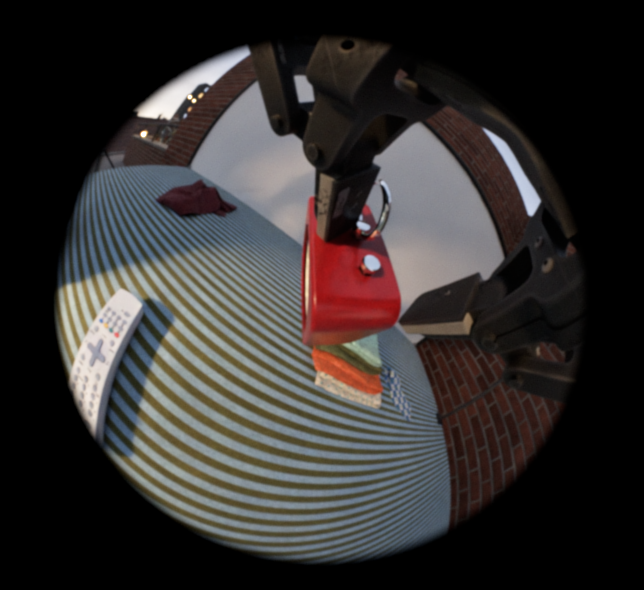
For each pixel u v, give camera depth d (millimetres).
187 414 85
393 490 108
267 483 74
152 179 192
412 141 341
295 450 128
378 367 287
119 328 57
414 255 614
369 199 529
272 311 283
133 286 101
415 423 308
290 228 632
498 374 393
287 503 58
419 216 523
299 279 438
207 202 317
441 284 656
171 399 82
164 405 71
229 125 332
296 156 459
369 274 62
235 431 108
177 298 156
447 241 546
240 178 516
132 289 98
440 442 298
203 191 294
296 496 72
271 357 215
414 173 428
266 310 273
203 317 175
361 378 263
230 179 516
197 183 292
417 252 605
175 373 104
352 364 272
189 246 222
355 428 205
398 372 459
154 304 122
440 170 382
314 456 132
